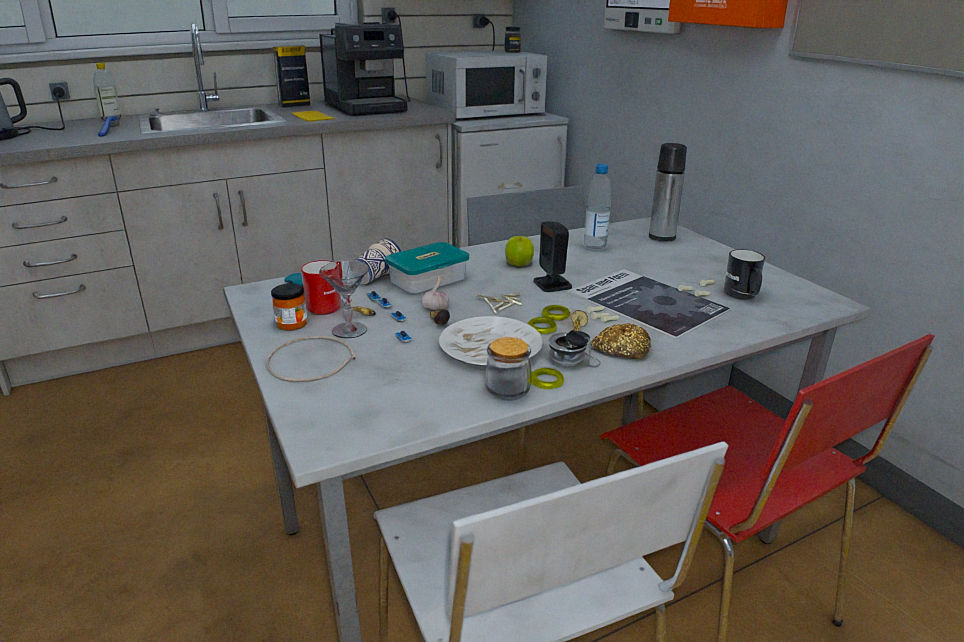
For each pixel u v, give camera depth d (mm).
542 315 1409
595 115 2904
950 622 1553
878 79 1743
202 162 2420
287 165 2569
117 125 2510
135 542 1781
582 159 3059
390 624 1565
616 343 1242
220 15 2798
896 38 1661
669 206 1786
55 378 2542
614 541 931
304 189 2638
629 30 2519
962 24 1509
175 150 2360
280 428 1035
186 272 2557
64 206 2264
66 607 1576
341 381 1163
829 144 1920
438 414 1075
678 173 1754
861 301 1928
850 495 1438
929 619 1564
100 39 2646
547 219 2115
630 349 1232
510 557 849
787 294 1523
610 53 2728
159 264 2497
